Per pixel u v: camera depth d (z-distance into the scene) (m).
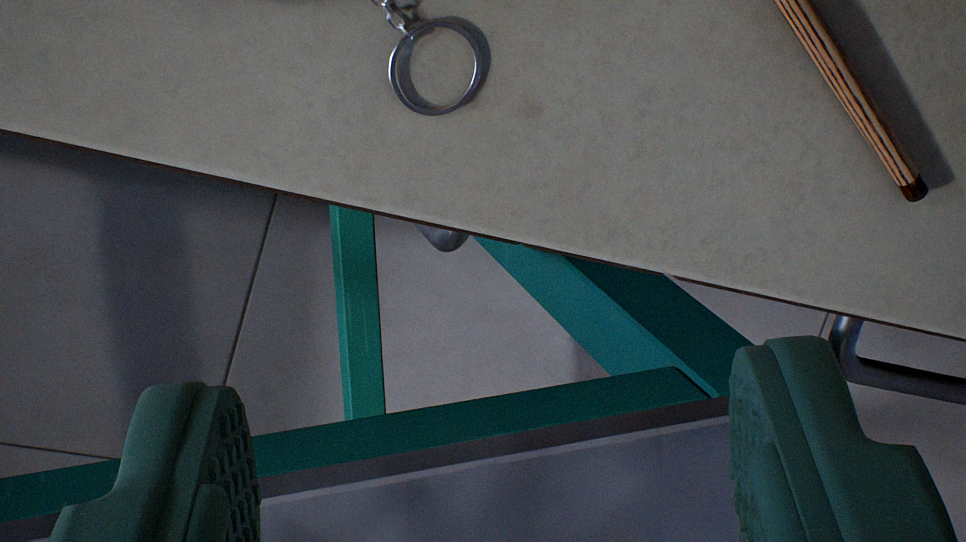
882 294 0.435
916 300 0.439
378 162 0.371
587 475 0.429
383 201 0.375
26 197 1.188
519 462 0.420
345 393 1.125
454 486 0.416
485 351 1.368
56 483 0.416
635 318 0.516
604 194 0.394
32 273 1.210
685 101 0.393
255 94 0.355
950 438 1.584
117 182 1.207
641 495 0.438
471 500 0.419
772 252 0.417
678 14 0.383
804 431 0.149
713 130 0.398
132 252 1.231
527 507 0.426
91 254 1.220
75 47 0.338
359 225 1.066
